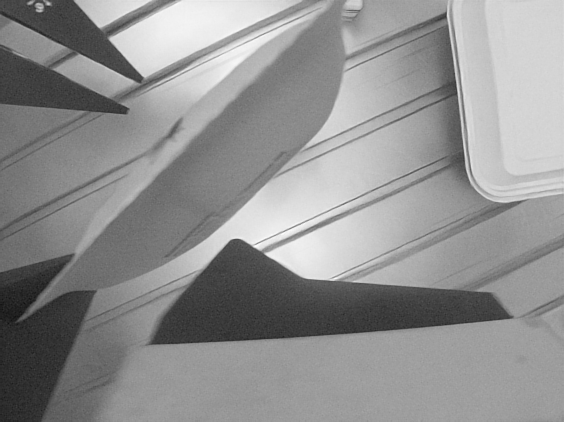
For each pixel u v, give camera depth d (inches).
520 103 9.74
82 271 2.87
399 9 11.84
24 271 2.93
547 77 9.65
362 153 12.42
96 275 3.08
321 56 2.78
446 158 12.91
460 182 12.54
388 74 12.10
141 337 13.20
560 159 10.00
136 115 12.25
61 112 12.23
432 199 12.61
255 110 2.81
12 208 12.63
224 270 2.53
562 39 9.52
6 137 12.32
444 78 12.12
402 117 12.32
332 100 3.44
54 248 12.80
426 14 11.86
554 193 10.71
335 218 12.86
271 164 3.49
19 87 4.45
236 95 2.25
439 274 12.93
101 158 12.42
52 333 2.94
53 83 4.66
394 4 11.83
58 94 4.75
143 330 13.17
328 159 12.44
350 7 10.50
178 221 3.20
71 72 12.07
